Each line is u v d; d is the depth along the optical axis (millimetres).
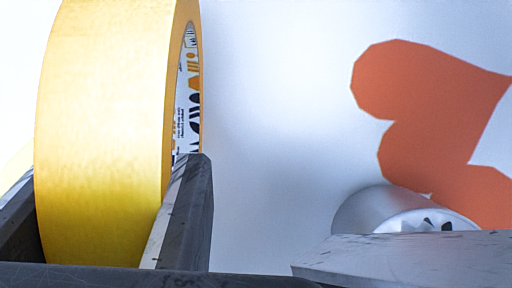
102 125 101
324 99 194
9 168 224
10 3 216
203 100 204
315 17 192
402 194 171
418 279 82
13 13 216
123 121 100
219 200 207
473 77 183
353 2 189
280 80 197
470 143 186
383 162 193
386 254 97
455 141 187
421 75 187
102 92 102
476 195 187
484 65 182
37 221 111
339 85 193
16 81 219
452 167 188
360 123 193
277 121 199
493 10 180
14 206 106
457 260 85
